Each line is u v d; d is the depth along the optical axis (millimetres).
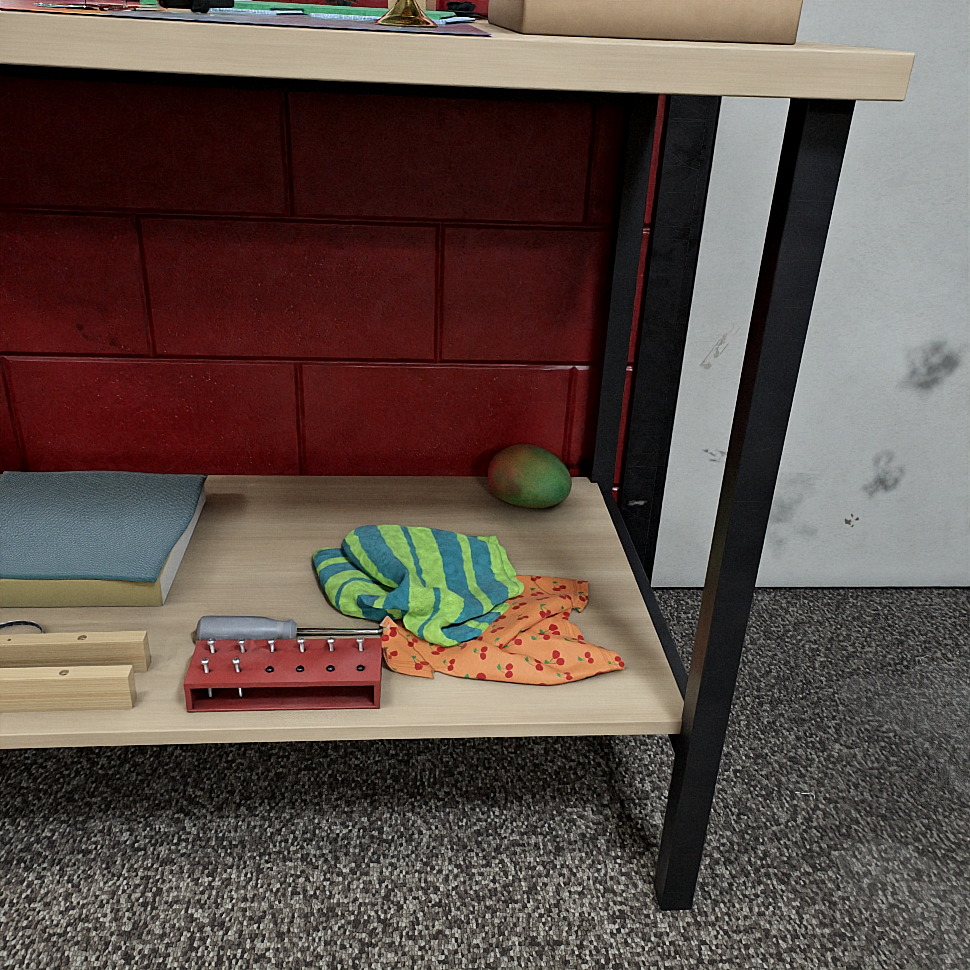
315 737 934
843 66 632
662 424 1444
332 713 946
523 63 616
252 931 998
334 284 1325
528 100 1205
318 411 1409
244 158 1242
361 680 938
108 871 1058
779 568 1599
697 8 673
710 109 1258
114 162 1233
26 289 1298
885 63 633
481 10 1185
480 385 1409
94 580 1075
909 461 1523
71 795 1154
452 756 1237
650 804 1178
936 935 1032
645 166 1228
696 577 1595
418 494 1374
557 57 616
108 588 1081
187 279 1307
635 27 676
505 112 1240
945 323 1420
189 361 1360
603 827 1142
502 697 979
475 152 1260
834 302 1392
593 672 1007
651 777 1219
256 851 1089
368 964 969
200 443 1419
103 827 1112
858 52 629
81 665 980
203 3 713
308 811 1145
